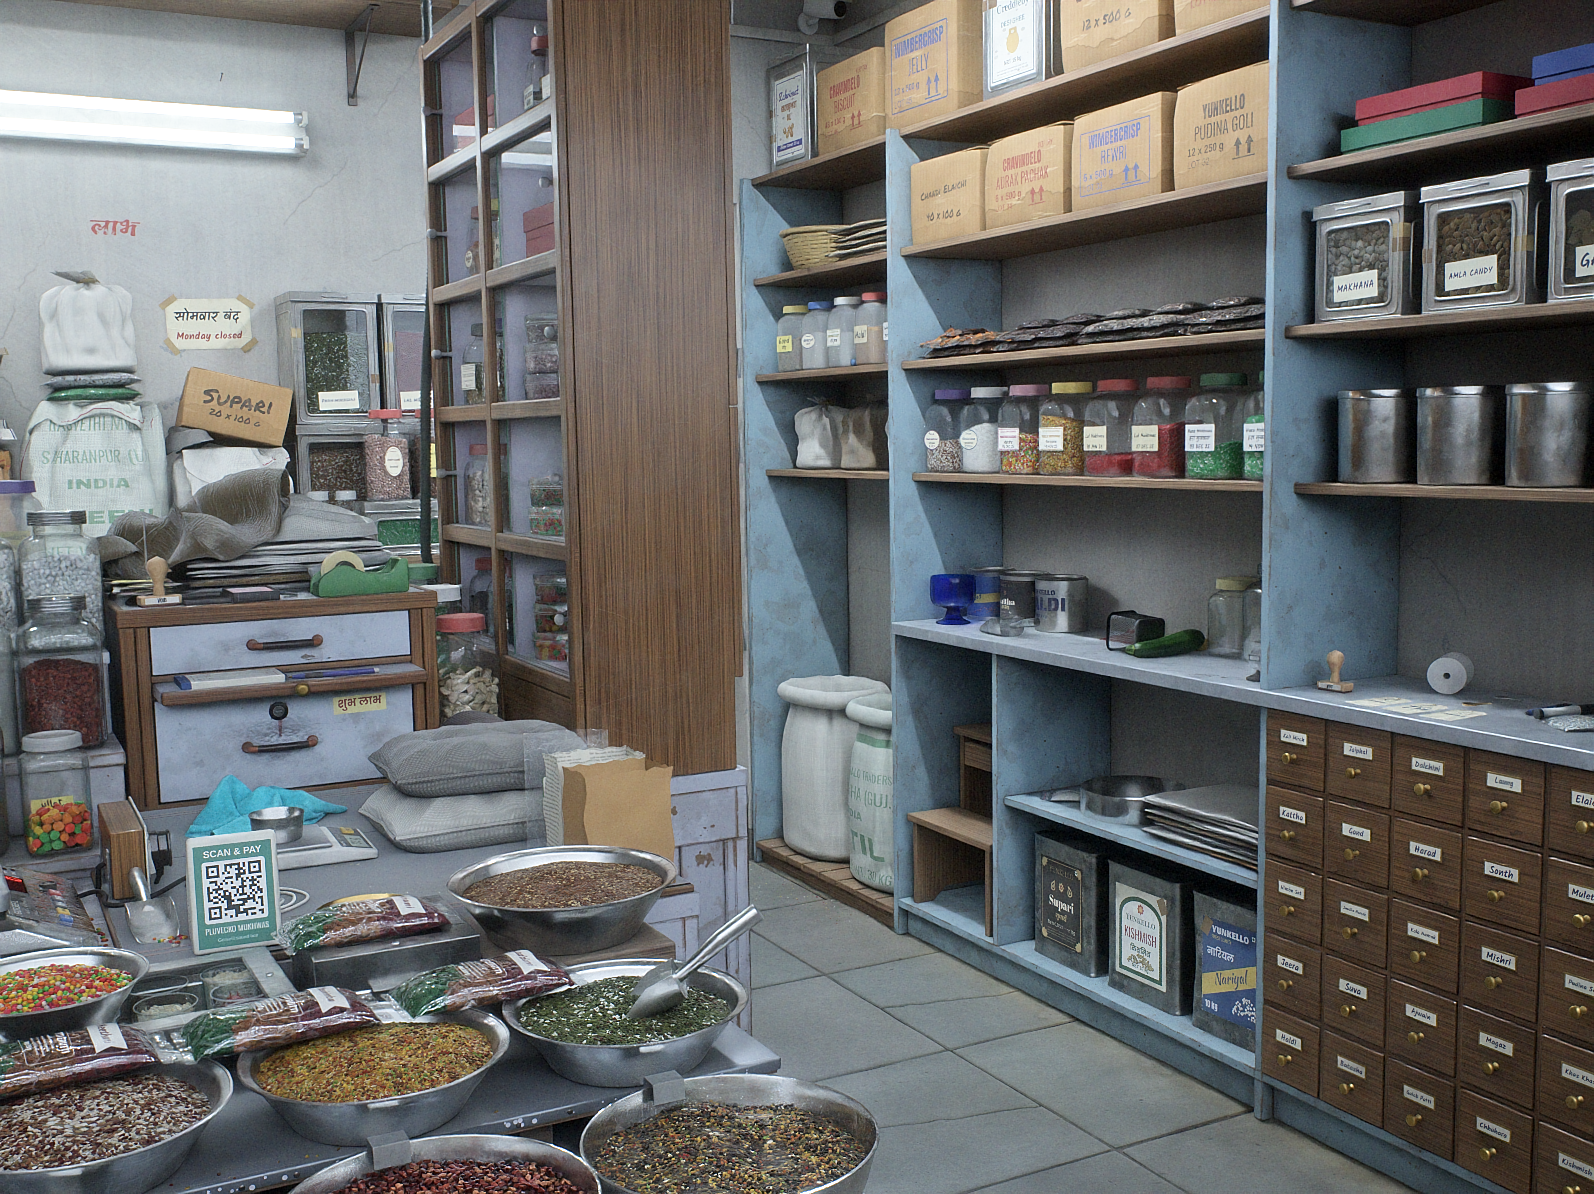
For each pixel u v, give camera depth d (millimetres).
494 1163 1309
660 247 2555
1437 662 2914
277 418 3970
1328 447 3005
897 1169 2907
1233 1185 2824
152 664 2419
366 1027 1480
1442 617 3048
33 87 3905
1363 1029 2828
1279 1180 2839
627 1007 1508
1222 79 3063
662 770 1963
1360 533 3065
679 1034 1465
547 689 2694
